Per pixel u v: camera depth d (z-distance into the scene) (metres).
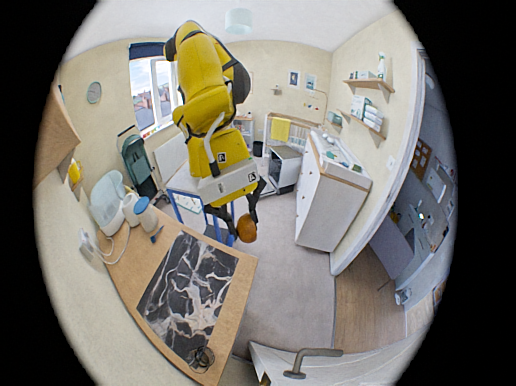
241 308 0.349
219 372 0.194
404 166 0.325
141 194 1.480
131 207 0.487
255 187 0.234
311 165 1.228
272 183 2.140
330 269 1.178
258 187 0.247
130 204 0.483
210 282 0.405
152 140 1.616
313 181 1.073
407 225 0.686
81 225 0.240
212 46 0.155
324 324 0.776
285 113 2.548
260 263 1.314
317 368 0.158
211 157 0.160
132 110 1.096
